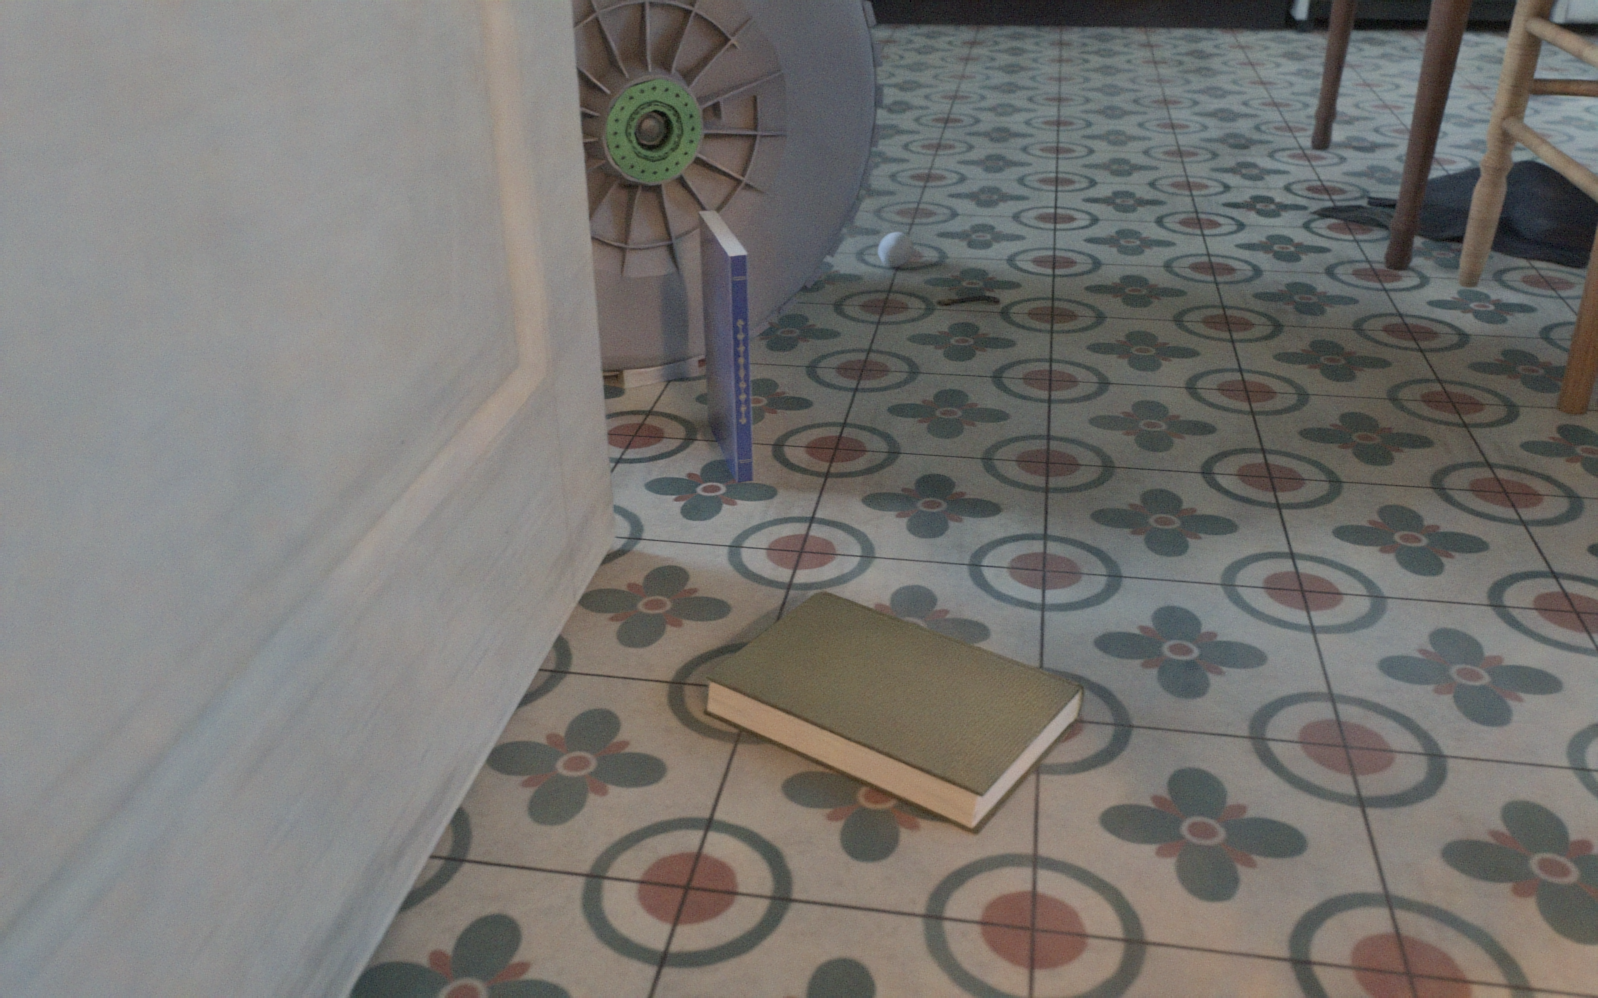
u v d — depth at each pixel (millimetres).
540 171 922
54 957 500
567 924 788
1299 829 848
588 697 980
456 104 802
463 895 810
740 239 1438
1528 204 1860
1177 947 766
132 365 528
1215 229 1923
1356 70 2870
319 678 675
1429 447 1311
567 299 996
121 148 512
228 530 601
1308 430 1348
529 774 906
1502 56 2977
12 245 461
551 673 1006
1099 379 1466
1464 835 841
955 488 1252
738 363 1212
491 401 907
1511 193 1880
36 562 484
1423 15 3200
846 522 1199
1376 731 932
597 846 845
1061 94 2710
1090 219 1974
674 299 1436
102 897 525
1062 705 912
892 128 2482
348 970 730
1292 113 2536
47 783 498
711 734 940
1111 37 3252
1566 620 1047
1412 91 2684
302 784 667
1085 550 1151
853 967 757
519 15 865
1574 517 1187
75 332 495
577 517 1056
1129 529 1181
